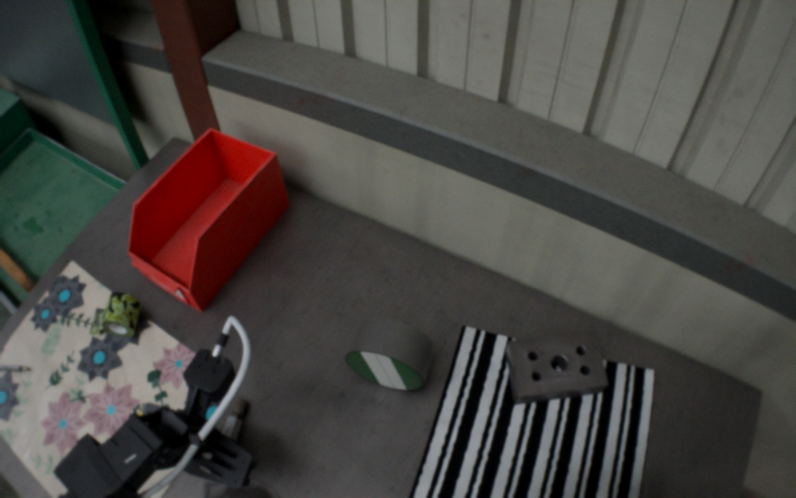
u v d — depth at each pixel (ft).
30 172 3.866
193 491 1.990
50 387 2.227
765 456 2.638
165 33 2.559
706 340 2.222
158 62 2.807
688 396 2.215
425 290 2.602
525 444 2.129
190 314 2.518
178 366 2.344
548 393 2.160
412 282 2.629
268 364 2.367
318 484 2.038
